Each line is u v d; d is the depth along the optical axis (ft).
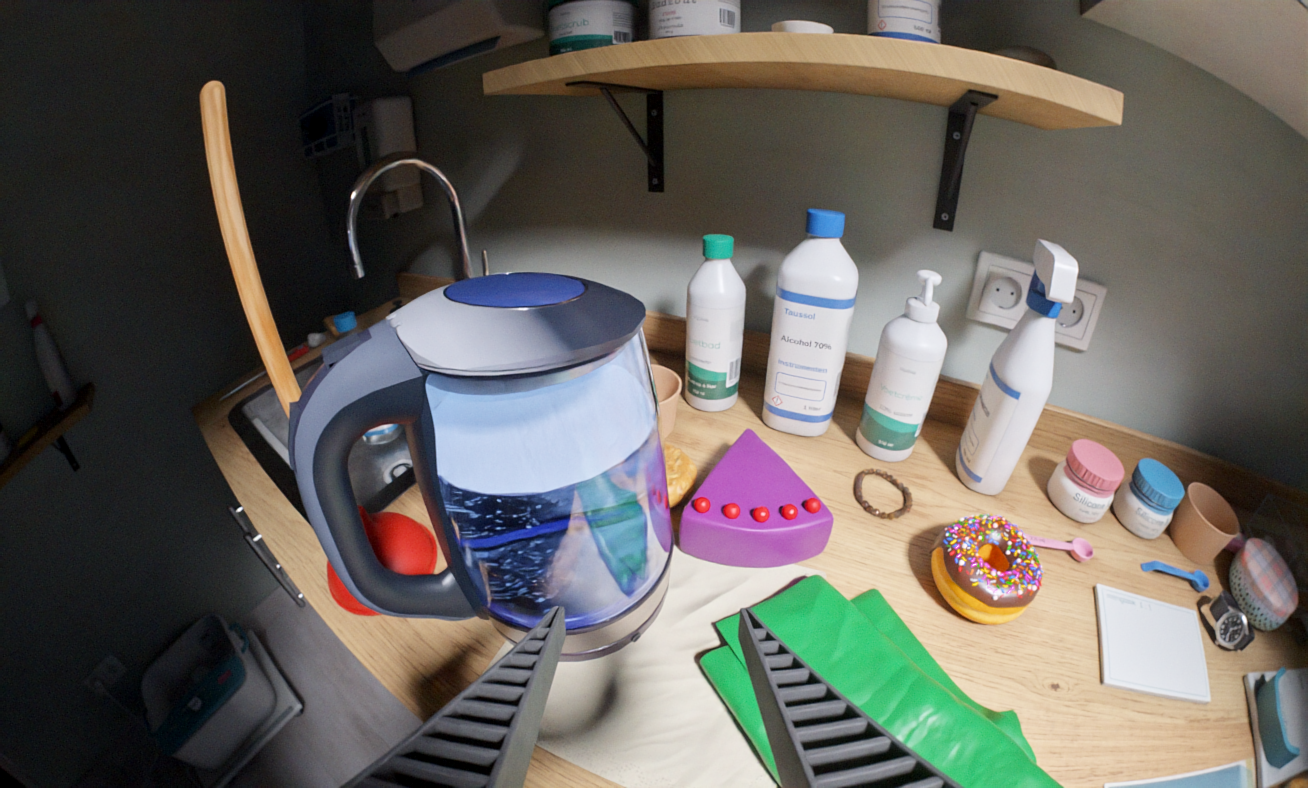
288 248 3.153
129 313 1.887
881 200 1.520
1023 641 0.870
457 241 2.218
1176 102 0.718
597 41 1.250
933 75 0.771
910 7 0.872
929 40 0.918
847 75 0.982
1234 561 0.748
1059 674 0.760
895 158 1.417
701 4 1.059
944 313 1.603
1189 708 0.499
